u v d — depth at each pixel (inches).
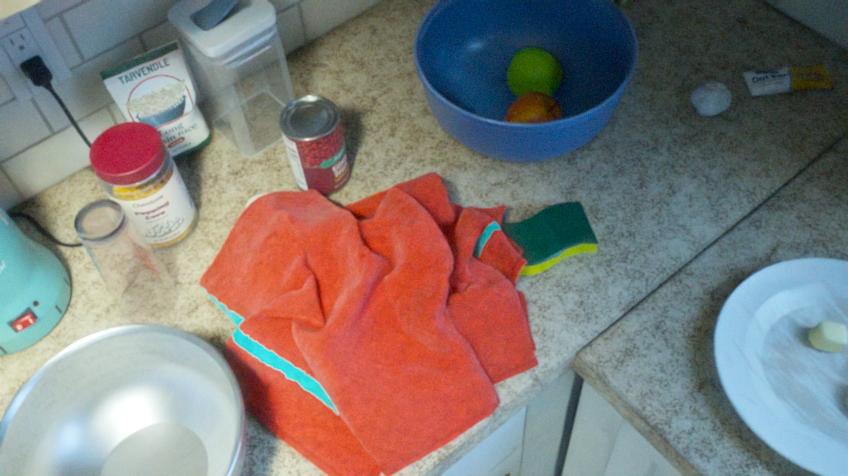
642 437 37.27
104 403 35.81
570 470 50.29
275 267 37.81
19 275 36.65
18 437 32.58
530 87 44.07
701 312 37.98
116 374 35.71
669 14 49.53
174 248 41.64
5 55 37.73
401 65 48.27
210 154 45.12
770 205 41.19
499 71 46.61
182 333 33.76
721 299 38.31
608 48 43.84
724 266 39.31
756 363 35.83
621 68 42.46
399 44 49.30
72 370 34.20
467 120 39.30
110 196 38.52
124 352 35.00
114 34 40.88
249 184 43.76
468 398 35.21
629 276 39.28
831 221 40.45
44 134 41.94
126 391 36.08
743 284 37.64
